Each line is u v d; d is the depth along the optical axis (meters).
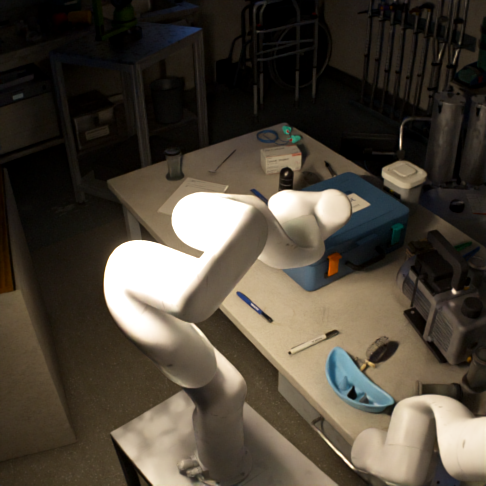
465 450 0.670
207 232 0.840
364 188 1.688
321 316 1.460
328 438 1.340
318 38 4.398
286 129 2.214
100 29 2.605
